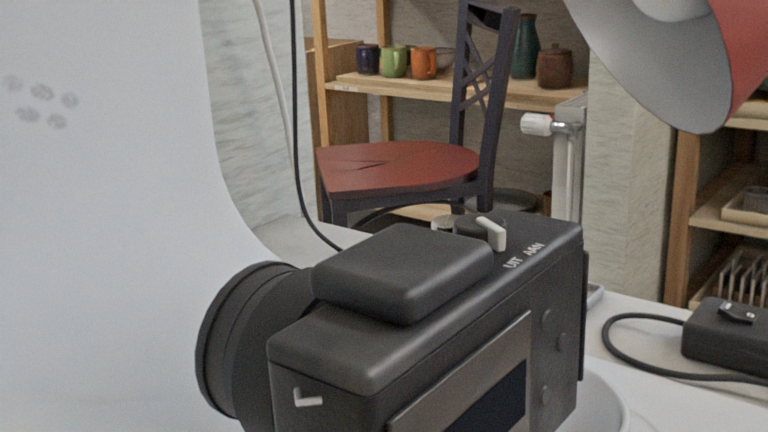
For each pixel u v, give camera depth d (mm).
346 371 185
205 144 688
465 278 215
